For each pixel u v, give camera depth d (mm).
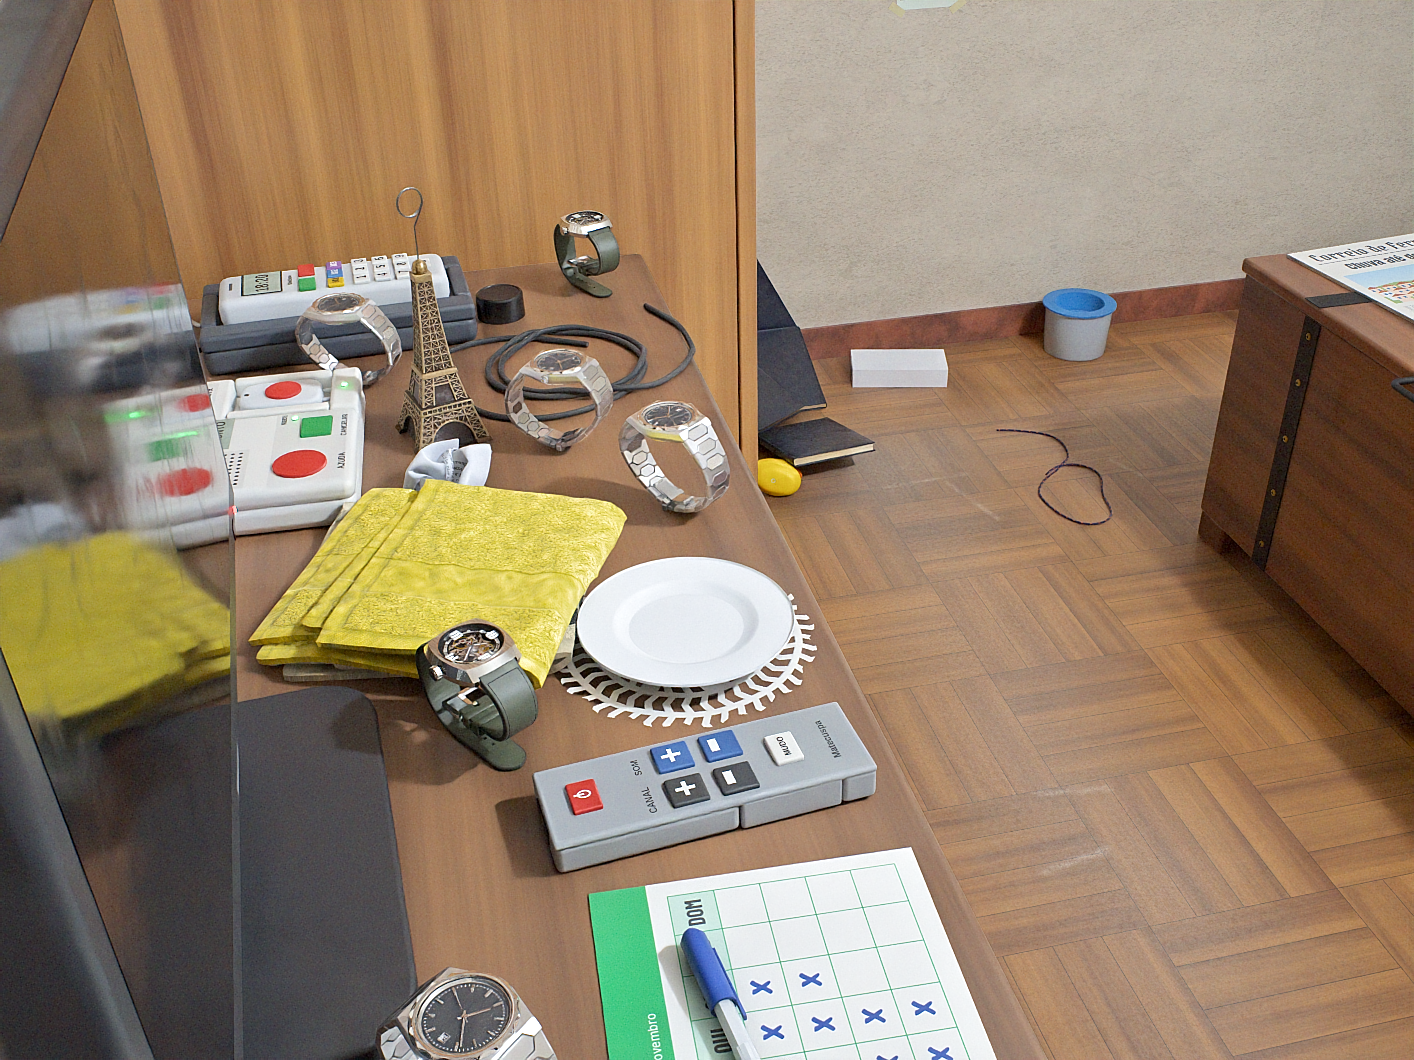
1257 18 2711
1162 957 1553
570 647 739
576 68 1218
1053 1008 1498
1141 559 2227
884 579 2195
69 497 360
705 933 594
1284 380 1984
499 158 1244
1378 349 1765
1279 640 2039
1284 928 1584
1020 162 2759
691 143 1276
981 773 1813
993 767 1822
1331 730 1869
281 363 1077
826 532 2316
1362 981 1519
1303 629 2060
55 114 441
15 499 305
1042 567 2214
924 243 2805
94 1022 310
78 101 492
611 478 926
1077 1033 1471
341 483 865
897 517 2351
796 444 2469
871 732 703
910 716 1913
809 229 2733
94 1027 311
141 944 350
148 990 348
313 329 1069
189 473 612
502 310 1137
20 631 290
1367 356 1800
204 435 698
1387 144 2925
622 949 588
